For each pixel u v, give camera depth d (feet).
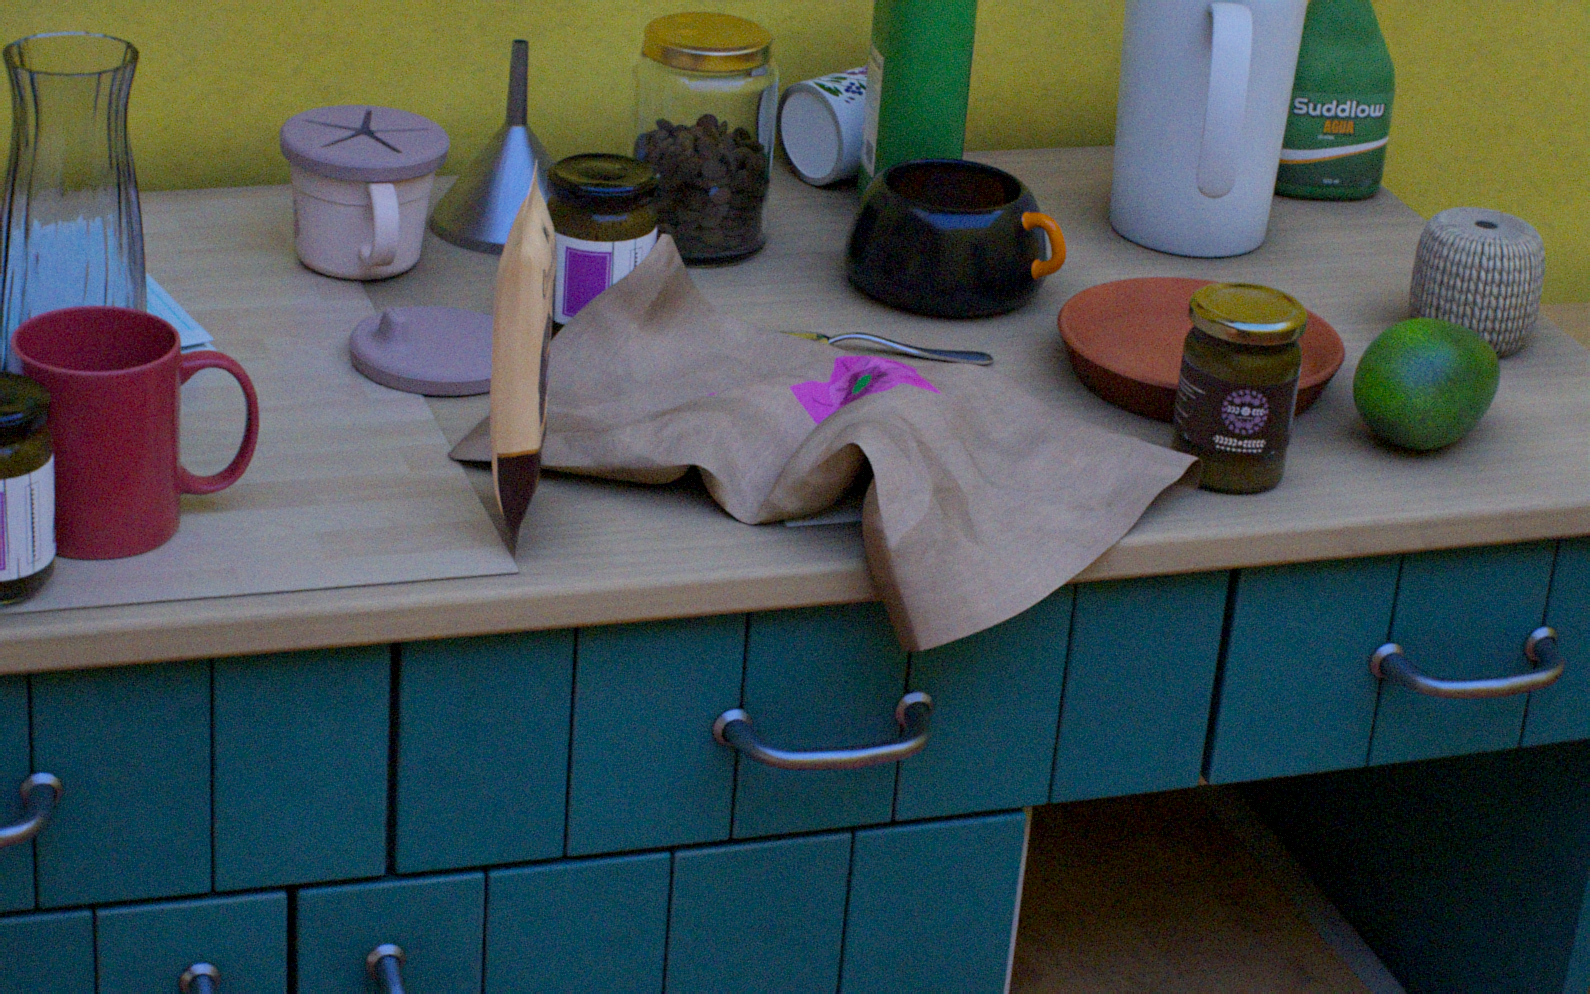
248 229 6.661
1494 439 6.241
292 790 5.507
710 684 5.674
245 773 5.466
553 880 5.742
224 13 6.768
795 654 5.702
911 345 6.413
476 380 6.046
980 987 6.134
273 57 6.842
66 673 5.287
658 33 6.558
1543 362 6.586
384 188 6.337
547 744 5.623
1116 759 6.010
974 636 5.801
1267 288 5.956
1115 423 6.171
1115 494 5.868
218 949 5.591
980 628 5.562
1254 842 7.840
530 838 5.691
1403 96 7.731
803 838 5.875
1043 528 5.752
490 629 5.439
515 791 5.642
